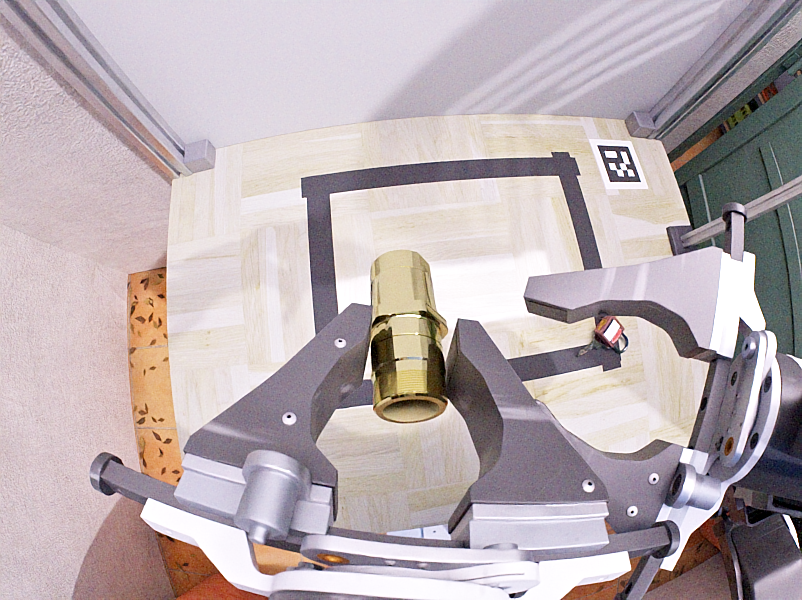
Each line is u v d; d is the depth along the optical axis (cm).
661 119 48.2
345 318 13.6
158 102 36.9
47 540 56.5
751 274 10.6
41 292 78.1
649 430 45.4
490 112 52.4
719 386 10.4
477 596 5.3
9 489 50.1
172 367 45.3
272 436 9.0
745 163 57.0
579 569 7.2
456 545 7.9
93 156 53.3
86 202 68.4
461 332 13.8
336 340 12.5
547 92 47.4
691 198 77.8
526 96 48.4
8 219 60.6
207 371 45.4
